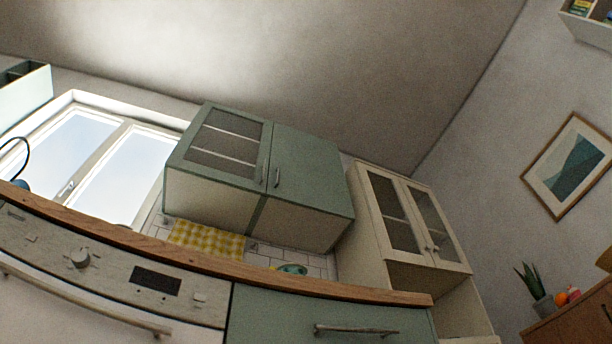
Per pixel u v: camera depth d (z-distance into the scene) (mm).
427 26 1694
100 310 348
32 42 1753
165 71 2046
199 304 467
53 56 1875
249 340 450
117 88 2005
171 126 2021
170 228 1236
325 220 1276
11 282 327
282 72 2046
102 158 1529
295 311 531
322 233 1343
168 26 1796
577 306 604
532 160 1301
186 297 467
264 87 2137
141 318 405
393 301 613
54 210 459
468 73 1891
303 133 1753
